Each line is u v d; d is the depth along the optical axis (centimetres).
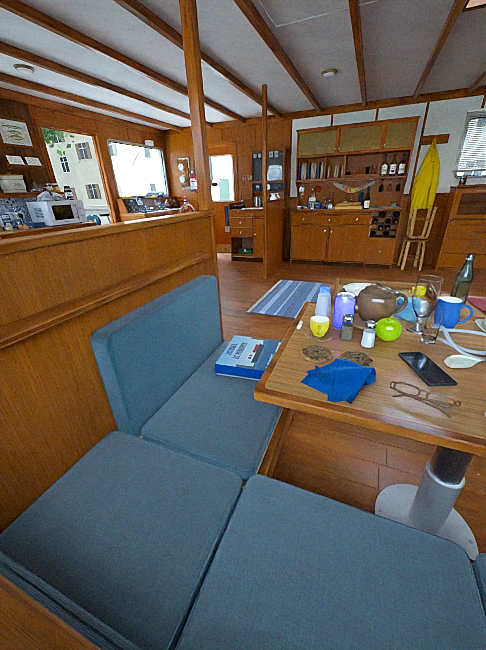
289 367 77.5
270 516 68.4
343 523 66.6
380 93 359.5
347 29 210.1
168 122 464.6
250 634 50.3
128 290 90.3
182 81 296.0
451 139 376.9
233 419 97.6
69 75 255.8
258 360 120.3
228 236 570.0
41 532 66.9
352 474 127.2
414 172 405.8
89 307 77.9
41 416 74.0
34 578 29.9
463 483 89.9
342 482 123.9
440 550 61.2
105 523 67.8
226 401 105.8
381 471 128.0
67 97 314.8
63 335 76.6
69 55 232.6
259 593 55.3
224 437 91.1
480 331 92.3
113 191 439.2
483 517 109.0
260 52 240.1
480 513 110.4
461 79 321.5
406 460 132.7
